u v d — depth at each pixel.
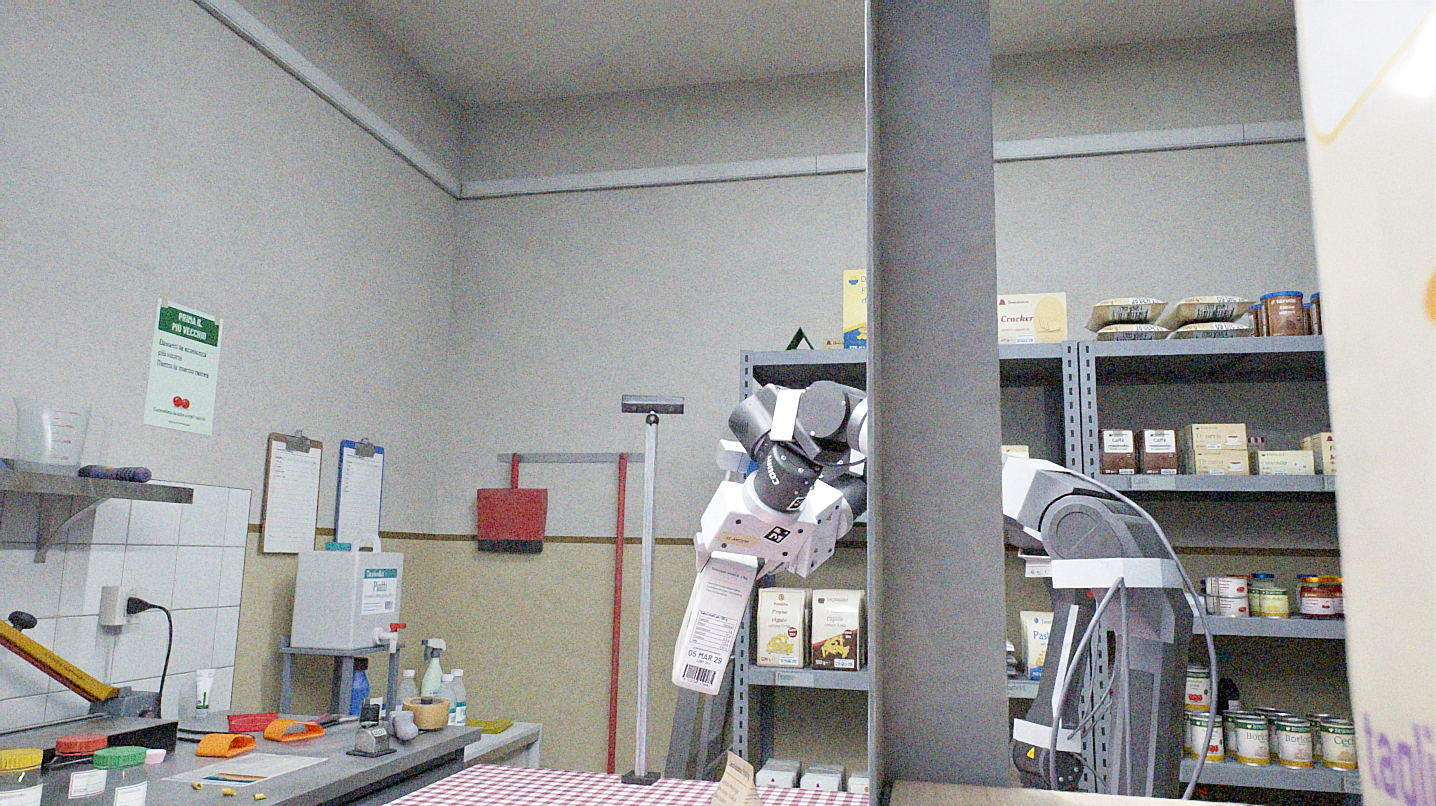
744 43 3.172
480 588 3.332
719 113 3.412
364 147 3.017
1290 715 2.467
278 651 2.586
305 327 2.719
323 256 2.804
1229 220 2.962
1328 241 0.198
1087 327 2.795
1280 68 2.999
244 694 2.457
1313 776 2.281
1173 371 2.881
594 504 3.286
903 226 0.305
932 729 0.279
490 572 3.333
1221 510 2.837
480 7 2.995
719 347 3.273
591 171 3.492
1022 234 3.100
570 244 3.464
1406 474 0.164
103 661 2.043
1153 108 3.069
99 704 1.941
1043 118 3.145
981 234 0.299
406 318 3.243
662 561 3.199
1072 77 3.144
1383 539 0.174
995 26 3.040
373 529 3.006
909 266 0.303
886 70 0.315
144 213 2.167
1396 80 0.164
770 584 3.089
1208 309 2.558
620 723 3.145
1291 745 2.334
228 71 2.434
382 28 3.127
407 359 3.245
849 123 3.295
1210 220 2.975
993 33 3.080
